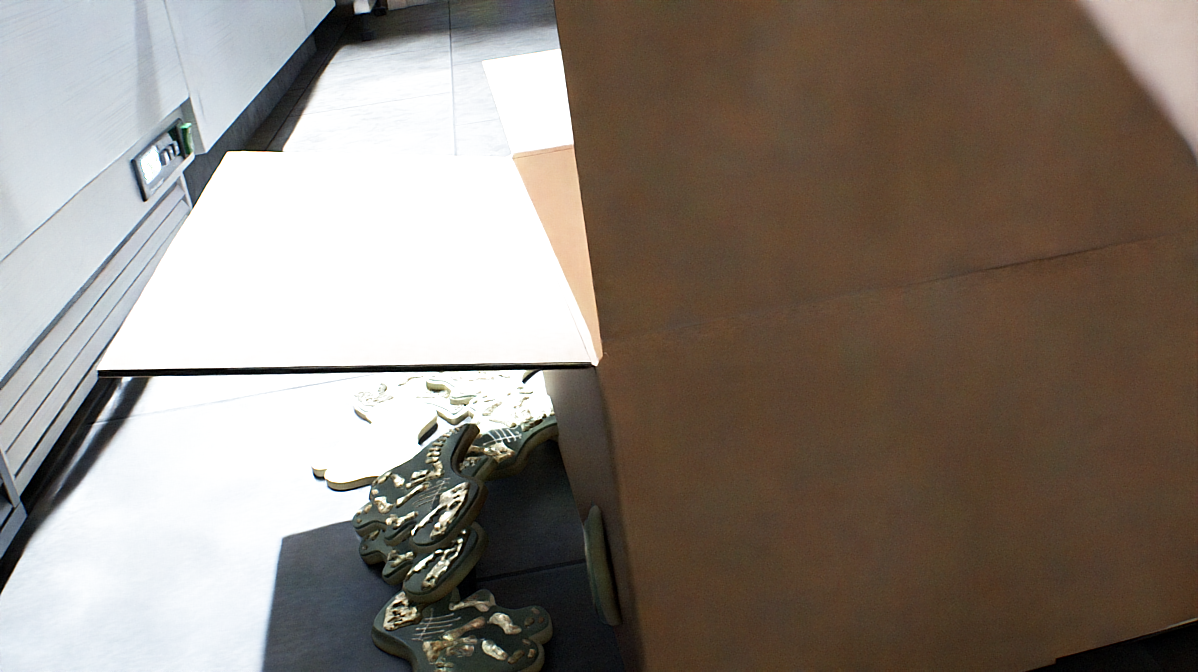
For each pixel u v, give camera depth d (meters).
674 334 0.380
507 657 0.517
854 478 0.415
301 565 0.628
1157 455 0.435
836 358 0.394
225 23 1.445
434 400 0.783
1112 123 0.376
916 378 0.403
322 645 0.558
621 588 0.448
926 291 0.390
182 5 1.238
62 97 0.833
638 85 0.344
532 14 2.843
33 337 0.743
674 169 0.356
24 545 0.690
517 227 0.533
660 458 0.398
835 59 0.351
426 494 0.616
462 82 2.040
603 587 0.464
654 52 0.341
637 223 0.361
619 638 0.507
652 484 0.401
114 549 0.671
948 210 0.379
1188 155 0.386
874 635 0.446
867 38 0.351
